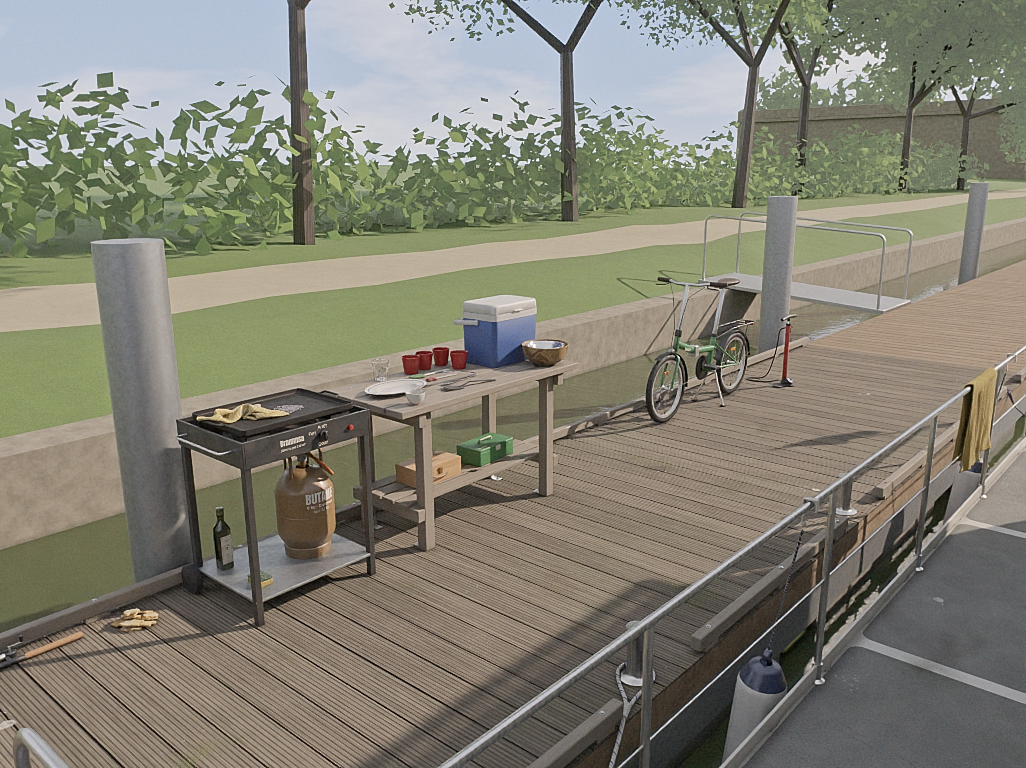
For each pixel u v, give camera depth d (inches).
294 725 110.48
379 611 138.75
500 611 138.51
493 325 177.06
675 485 192.68
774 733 108.29
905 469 192.90
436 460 170.79
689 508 179.69
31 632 128.94
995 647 127.25
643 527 170.38
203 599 142.99
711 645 127.57
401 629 133.30
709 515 176.02
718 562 155.13
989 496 185.09
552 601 141.59
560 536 166.48
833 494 111.96
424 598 142.85
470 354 183.04
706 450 216.26
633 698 114.68
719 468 203.33
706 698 129.15
